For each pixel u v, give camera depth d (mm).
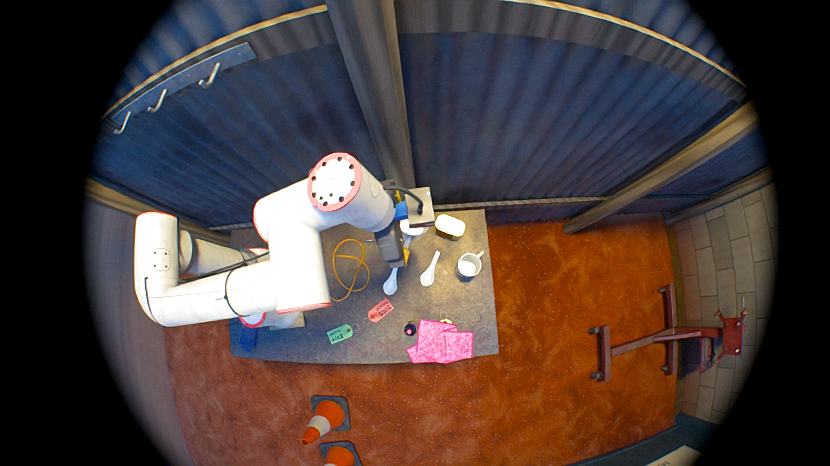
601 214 1375
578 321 1718
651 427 1488
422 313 960
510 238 1846
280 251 334
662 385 1574
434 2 320
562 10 319
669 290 1603
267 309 347
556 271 1796
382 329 947
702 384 1323
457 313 961
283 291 323
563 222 1874
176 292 348
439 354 917
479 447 1526
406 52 445
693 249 1631
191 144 585
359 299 969
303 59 429
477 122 701
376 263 998
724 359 1148
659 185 914
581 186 1246
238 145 651
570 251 1827
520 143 834
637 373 1614
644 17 304
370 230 436
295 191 346
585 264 1807
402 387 1627
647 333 1683
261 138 653
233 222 1292
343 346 930
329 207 322
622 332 1692
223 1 244
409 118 663
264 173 838
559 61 465
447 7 330
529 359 1666
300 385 1612
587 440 1507
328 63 444
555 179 1122
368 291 976
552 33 371
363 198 340
